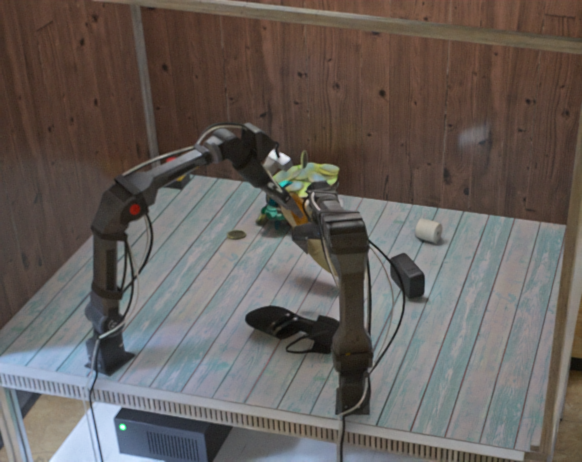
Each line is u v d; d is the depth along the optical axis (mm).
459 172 3111
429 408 2428
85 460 2946
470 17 2841
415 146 3094
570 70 2864
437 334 2665
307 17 1865
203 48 3062
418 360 2574
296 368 2533
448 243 3029
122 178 2352
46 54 2632
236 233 3029
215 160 2432
